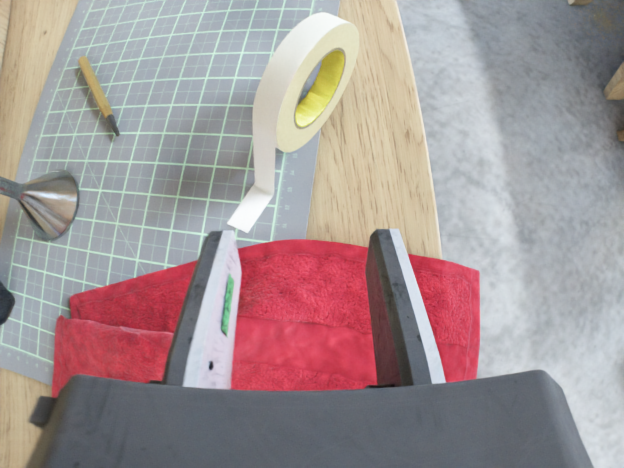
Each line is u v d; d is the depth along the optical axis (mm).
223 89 281
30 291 269
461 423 55
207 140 275
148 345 226
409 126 270
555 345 1064
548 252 1113
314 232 263
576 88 1194
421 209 260
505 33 1249
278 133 210
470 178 1170
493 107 1203
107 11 312
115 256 267
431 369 76
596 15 1240
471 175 1171
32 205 242
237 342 228
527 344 1074
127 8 309
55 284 268
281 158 268
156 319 253
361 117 274
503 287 1109
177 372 74
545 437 52
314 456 52
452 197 1165
